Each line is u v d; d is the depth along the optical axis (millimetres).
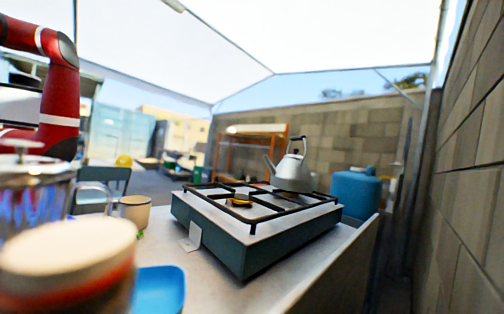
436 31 1434
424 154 1922
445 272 555
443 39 1555
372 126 2290
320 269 266
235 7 1783
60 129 629
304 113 3015
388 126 2170
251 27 2056
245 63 3126
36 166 205
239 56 2947
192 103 4617
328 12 1520
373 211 1083
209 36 2511
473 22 800
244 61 3069
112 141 7700
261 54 2777
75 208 1656
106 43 2701
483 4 658
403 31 1569
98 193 1882
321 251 494
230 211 379
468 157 512
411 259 1922
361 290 594
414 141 1989
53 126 617
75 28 2373
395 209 1375
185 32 2434
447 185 774
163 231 480
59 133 629
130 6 2085
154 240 431
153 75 3508
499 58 402
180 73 3374
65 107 629
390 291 1659
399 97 2119
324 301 282
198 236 427
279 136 3119
